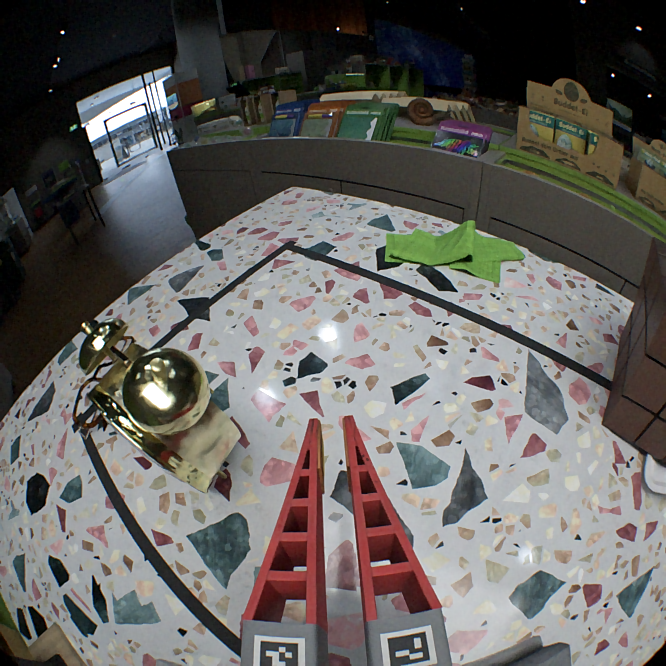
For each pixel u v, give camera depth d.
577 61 2.136
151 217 3.140
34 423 0.267
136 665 0.084
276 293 0.381
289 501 0.092
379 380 0.278
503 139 0.734
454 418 0.242
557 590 0.116
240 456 0.239
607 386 0.227
